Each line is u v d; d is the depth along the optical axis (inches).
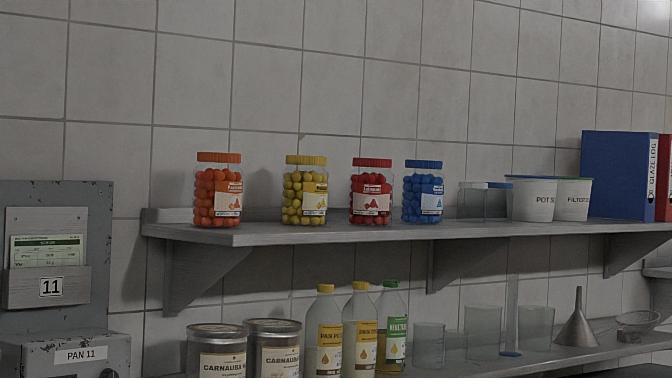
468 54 125.25
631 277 151.35
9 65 87.00
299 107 108.21
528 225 118.10
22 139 88.09
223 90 101.62
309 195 100.43
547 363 120.45
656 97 153.41
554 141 137.47
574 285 142.07
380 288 117.32
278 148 106.54
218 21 100.83
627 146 134.35
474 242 119.40
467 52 125.11
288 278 108.30
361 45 113.52
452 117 123.91
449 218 123.63
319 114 110.00
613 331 143.73
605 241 146.21
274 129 106.08
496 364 117.58
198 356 93.95
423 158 120.93
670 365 159.82
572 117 139.84
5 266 86.13
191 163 99.57
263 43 104.61
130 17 94.39
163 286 98.17
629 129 149.10
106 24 92.85
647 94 151.76
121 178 94.60
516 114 131.90
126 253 95.34
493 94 128.72
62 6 89.91
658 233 142.58
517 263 133.54
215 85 100.96
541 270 136.98
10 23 86.88
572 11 138.67
